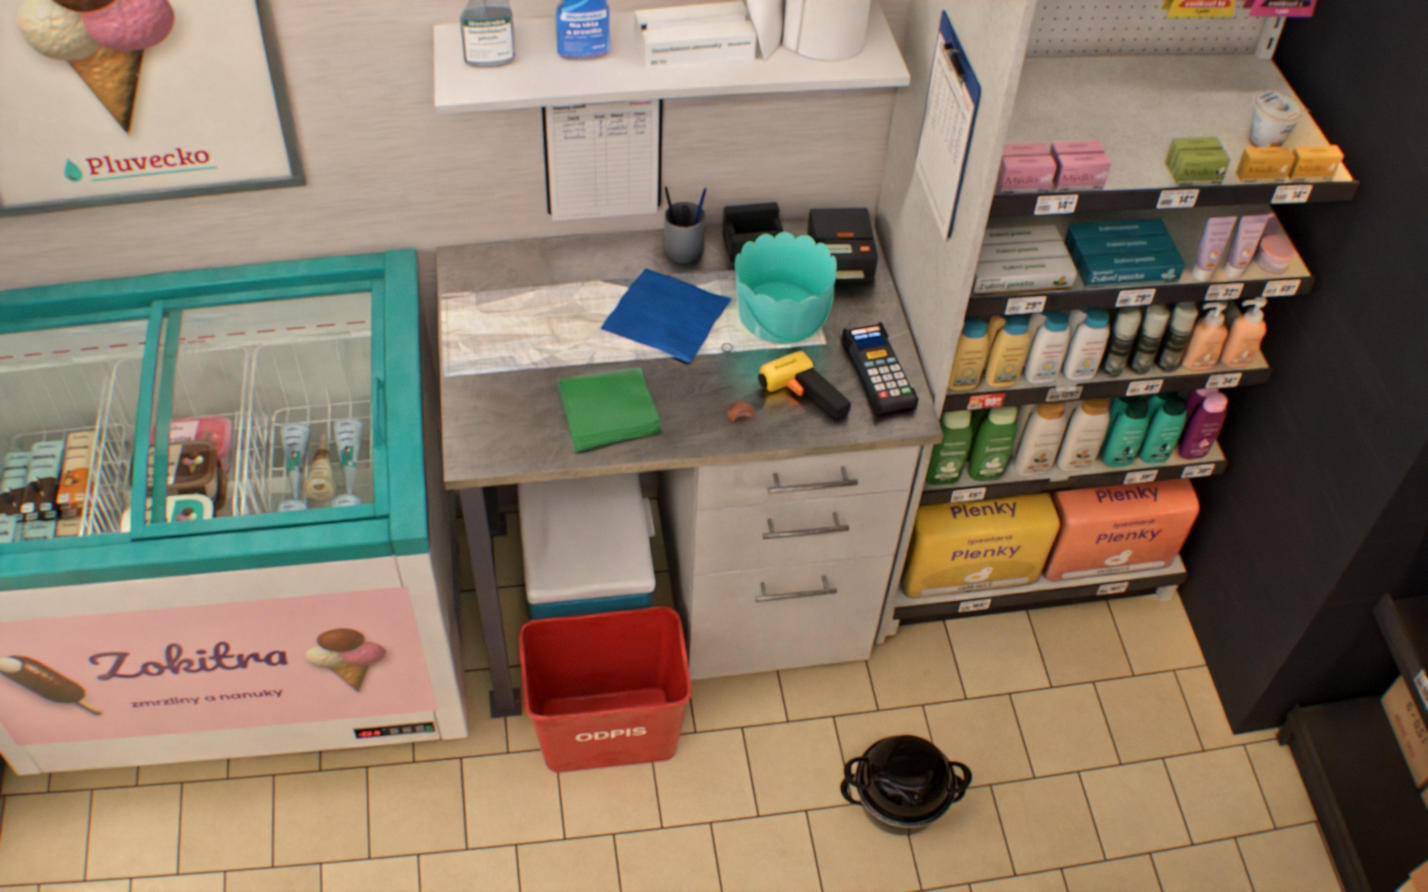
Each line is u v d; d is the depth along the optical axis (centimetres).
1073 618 337.7
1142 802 307.2
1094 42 260.7
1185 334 271.2
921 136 253.4
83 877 283.1
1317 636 286.2
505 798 301.7
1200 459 305.6
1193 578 333.5
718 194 284.3
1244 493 304.4
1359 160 246.3
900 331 272.5
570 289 275.5
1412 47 225.3
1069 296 254.1
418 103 255.3
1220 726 320.1
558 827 298.1
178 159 254.5
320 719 285.0
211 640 257.3
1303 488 278.8
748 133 273.3
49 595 239.2
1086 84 257.1
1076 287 256.8
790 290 277.5
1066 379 277.7
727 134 272.7
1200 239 267.4
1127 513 310.5
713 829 299.6
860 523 281.1
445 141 263.1
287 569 244.0
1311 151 239.4
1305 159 238.7
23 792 294.3
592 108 262.1
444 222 278.5
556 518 307.0
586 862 293.4
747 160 278.6
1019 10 199.5
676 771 307.9
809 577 293.4
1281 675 297.7
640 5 246.7
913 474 284.4
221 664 264.0
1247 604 306.9
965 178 233.0
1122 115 251.7
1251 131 246.9
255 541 239.9
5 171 248.6
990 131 218.2
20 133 242.9
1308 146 240.3
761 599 289.1
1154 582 328.9
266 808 296.6
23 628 245.5
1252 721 314.1
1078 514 309.7
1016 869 296.3
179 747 286.2
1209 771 312.5
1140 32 260.2
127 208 261.6
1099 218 269.5
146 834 290.6
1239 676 313.1
